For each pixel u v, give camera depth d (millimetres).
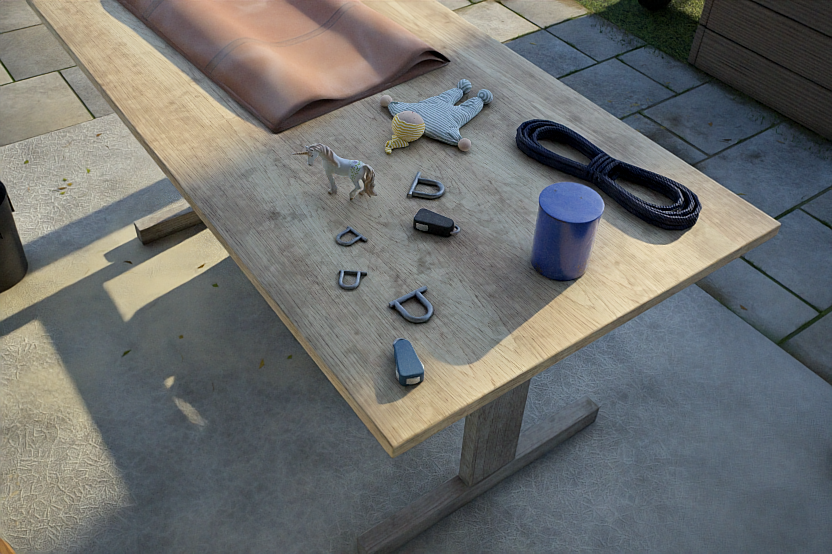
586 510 1898
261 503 1884
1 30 3416
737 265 2522
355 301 1302
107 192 2679
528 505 1902
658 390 2159
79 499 1878
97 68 1783
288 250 1383
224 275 2418
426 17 2007
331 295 1309
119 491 1896
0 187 2284
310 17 1945
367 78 1775
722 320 2351
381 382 1185
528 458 1957
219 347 2216
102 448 1977
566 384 2163
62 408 2058
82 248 2482
